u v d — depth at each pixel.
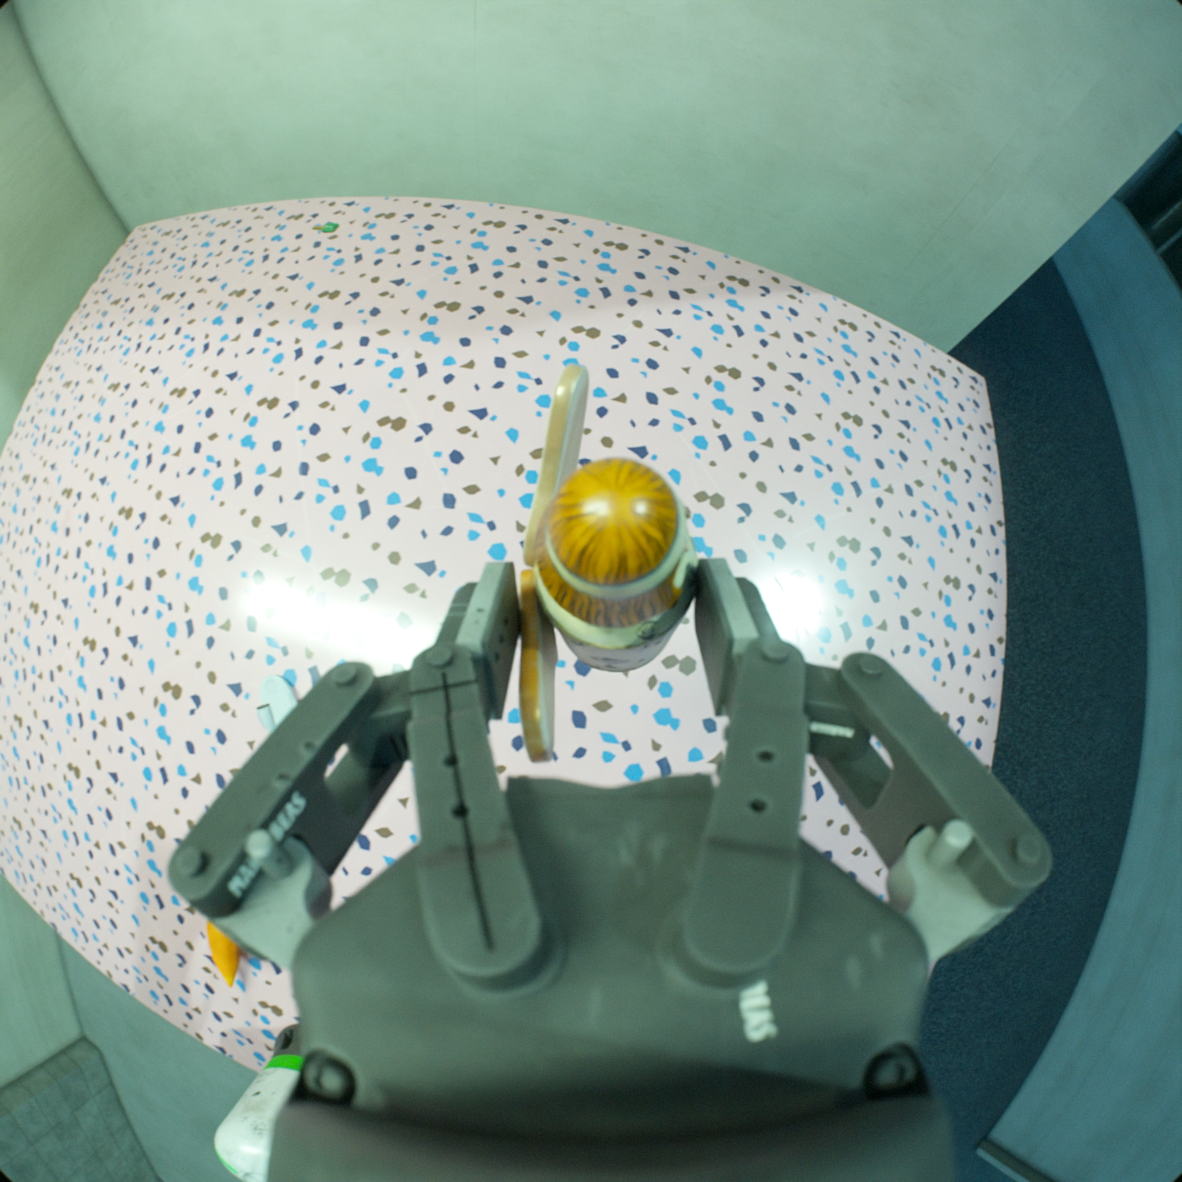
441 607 0.508
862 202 0.693
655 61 0.518
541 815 0.068
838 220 0.760
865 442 0.609
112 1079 0.615
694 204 0.837
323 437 0.530
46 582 0.440
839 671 0.091
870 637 0.554
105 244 0.781
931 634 0.565
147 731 0.435
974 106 0.367
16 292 0.511
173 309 0.546
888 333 0.665
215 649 0.468
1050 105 0.261
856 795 0.087
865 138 0.549
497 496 0.537
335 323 0.562
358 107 0.630
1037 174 0.415
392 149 0.759
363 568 0.507
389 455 0.534
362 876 0.442
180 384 0.523
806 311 0.648
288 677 0.475
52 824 0.370
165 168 0.655
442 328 0.574
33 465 0.465
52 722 0.405
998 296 0.743
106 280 0.547
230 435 0.518
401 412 0.546
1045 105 0.268
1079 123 0.249
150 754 0.430
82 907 0.350
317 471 0.521
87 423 0.493
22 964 0.519
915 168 0.562
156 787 0.423
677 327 0.610
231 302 0.556
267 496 0.509
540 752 0.120
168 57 0.308
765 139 0.632
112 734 0.424
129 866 0.390
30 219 0.415
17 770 0.371
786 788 0.063
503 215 0.628
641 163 0.760
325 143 0.718
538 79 0.585
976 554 0.600
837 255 0.850
